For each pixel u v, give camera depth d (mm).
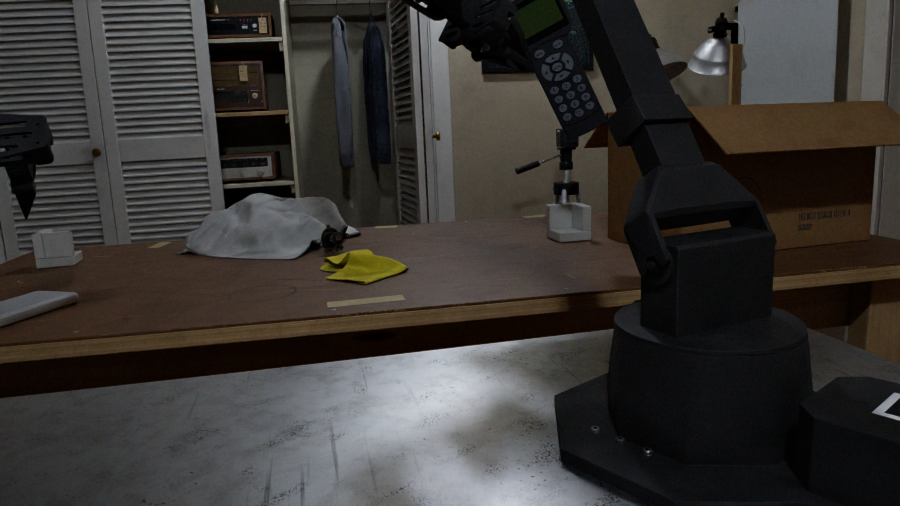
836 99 2396
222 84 2986
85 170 2609
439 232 1231
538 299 748
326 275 905
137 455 452
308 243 1143
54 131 2574
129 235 2680
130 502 392
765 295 434
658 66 469
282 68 3378
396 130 2752
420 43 2352
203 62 2611
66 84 2557
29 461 448
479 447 444
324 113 3455
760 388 377
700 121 827
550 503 374
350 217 3578
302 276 905
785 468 381
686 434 389
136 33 2554
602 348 627
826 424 343
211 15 2908
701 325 411
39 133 600
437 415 497
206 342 691
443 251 1041
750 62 2801
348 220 3579
